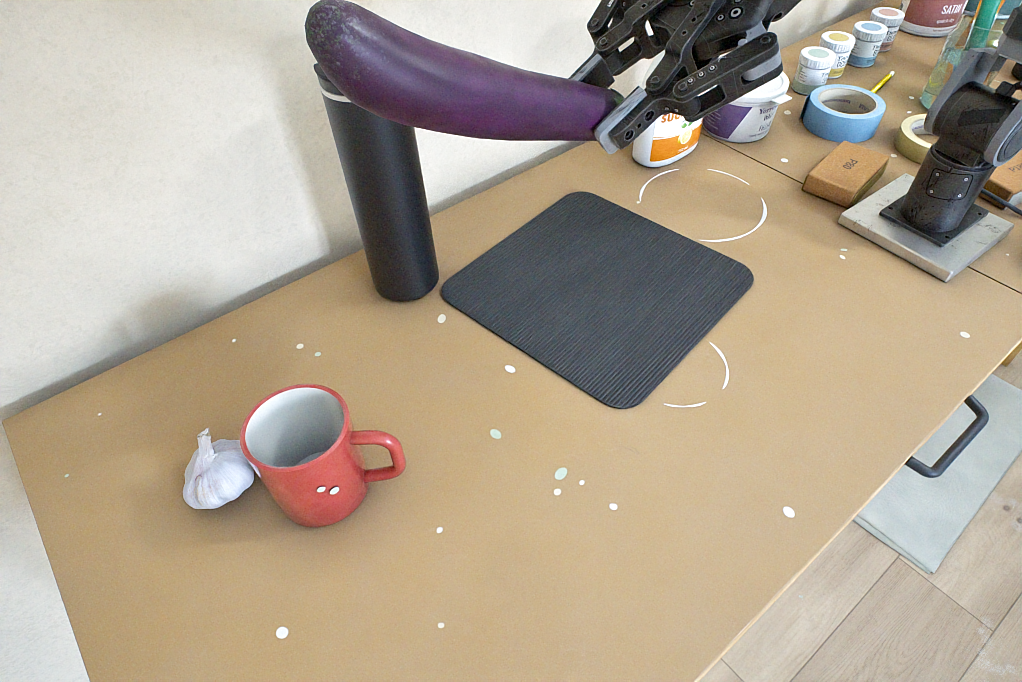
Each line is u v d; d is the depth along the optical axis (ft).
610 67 1.352
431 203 2.706
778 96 2.797
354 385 2.046
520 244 2.486
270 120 2.062
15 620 2.561
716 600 1.575
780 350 2.113
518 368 2.081
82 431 1.945
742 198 2.677
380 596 1.596
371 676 1.474
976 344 2.116
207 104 1.912
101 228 1.921
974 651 3.820
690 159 2.879
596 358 2.091
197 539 1.705
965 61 2.116
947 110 2.177
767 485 1.783
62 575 1.646
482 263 2.415
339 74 0.944
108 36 1.663
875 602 4.021
